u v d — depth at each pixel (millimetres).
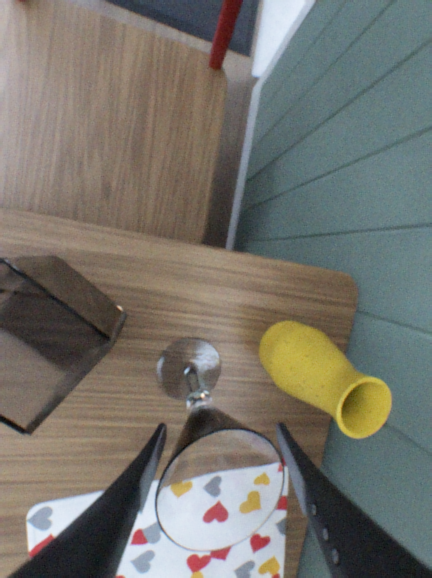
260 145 797
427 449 237
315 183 474
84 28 440
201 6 883
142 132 481
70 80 445
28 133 440
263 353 235
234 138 968
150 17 854
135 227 499
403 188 298
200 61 488
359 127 384
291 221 540
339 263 383
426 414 242
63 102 446
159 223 508
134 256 224
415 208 281
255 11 927
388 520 262
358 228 356
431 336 249
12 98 429
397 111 322
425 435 240
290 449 118
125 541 83
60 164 457
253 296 254
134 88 469
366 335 318
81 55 444
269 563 298
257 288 254
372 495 282
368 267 331
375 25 383
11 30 418
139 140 481
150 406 244
